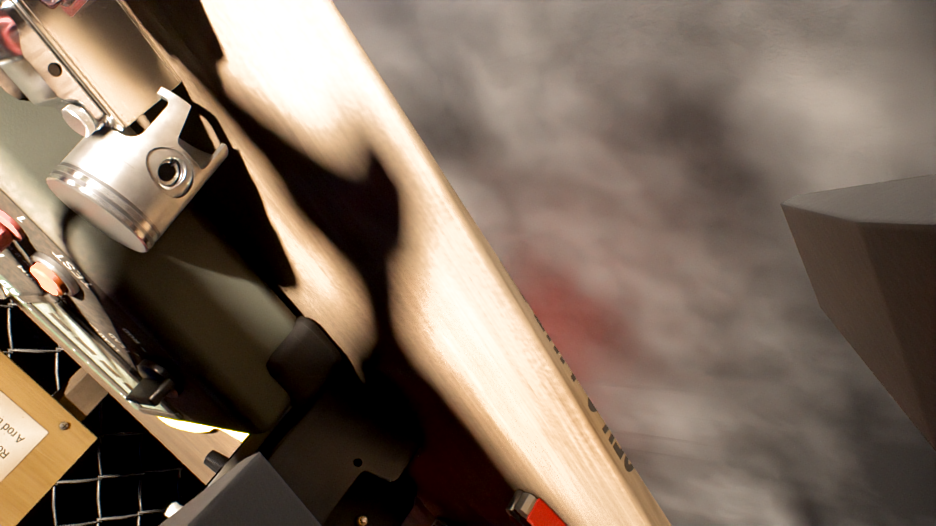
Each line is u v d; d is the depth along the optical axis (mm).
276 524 66
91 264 316
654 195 168
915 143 132
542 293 213
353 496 475
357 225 304
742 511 240
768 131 144
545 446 355
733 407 206
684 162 158
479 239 277
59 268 328
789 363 184
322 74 252
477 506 448
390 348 363
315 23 237
